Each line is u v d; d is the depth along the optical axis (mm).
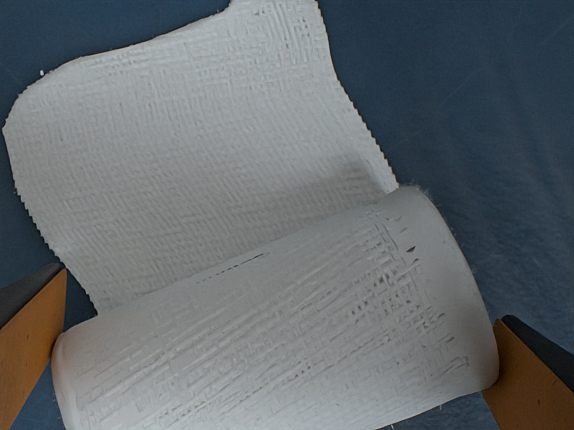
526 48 218
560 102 216
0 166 243
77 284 237
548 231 215
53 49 243
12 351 171
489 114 219
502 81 219
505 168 218
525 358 176
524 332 186
